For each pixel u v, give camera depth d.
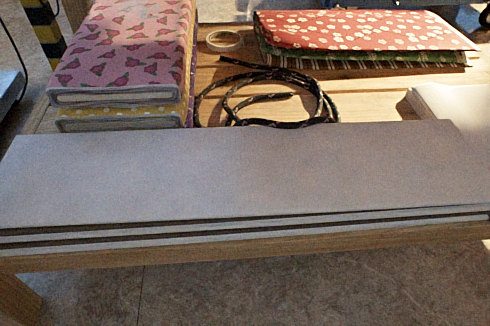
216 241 0.499
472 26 1.404
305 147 0.538
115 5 0.714
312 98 0.740
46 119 0.684
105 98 0.538
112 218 0.445
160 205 0.460
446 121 0.586
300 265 0.679
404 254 0.697
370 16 0.940
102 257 0.495
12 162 0.510
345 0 1.194
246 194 0.474
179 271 0.668
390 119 0.695
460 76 0.807
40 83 1.093
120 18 0.675
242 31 0.946
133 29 0.648
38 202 0.460
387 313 0.616
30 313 0.583
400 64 0.833
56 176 0.492
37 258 0.483
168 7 0.715
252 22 0.985
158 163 0.512
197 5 1.509
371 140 0.551
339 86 0.772
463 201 0.471
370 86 0.774
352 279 0.660
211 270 0.670
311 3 1.538
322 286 0.650
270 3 1.532
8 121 0.965
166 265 0.676
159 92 0.537
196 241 0.493
